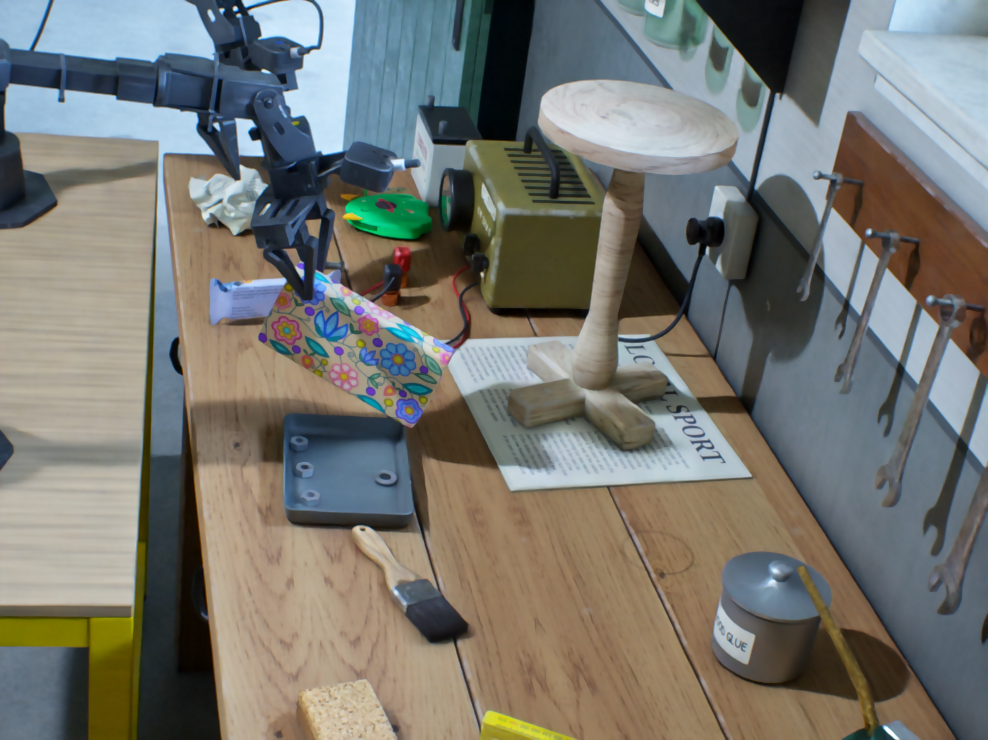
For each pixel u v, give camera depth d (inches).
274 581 60.46
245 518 63.60
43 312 77.33
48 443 68.03
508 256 78.91
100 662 60.98
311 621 58.76
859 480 65.44
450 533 64.51
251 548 62.00
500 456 69.58
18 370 72.62
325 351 66.87
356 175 62.10
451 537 64.29
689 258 83.61
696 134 66.33
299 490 65.50
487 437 70.78
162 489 124.10
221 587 59.76
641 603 62.21
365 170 61.92
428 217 87.55
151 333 101.42
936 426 59.59
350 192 91.27
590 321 71.67
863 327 60.77
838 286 67.26
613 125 65.98
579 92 68.81
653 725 56.33
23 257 81.80
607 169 96.54
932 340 59.87
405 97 127.74
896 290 62.50
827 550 66.91
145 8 217.94
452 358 76.32
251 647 57.12
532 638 59.55
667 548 65.56
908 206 60.26
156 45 206.41
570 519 66.43
